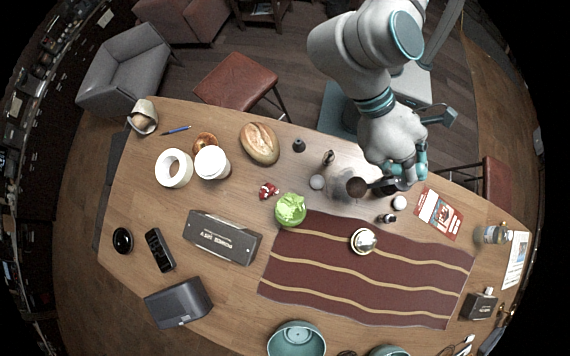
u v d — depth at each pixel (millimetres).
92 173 1973
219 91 1031
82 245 1887
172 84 1905
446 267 510
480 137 1301
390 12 127
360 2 1701
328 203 616
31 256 1533
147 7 1219
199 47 1926
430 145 1409
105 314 1718
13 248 1215
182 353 1515
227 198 670
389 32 134
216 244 576
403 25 124
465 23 1404
